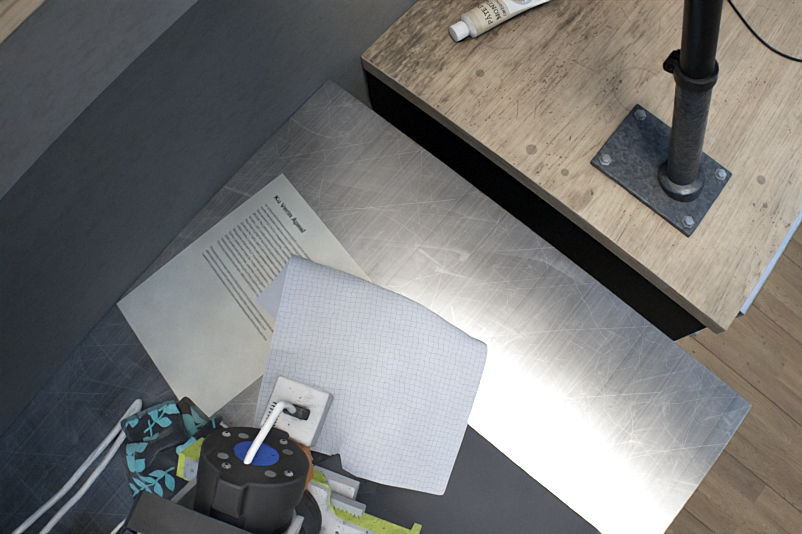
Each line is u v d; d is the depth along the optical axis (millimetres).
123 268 644
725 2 766
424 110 759
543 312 648
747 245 670
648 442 604
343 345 597
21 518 605
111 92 470
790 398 1454
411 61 755
